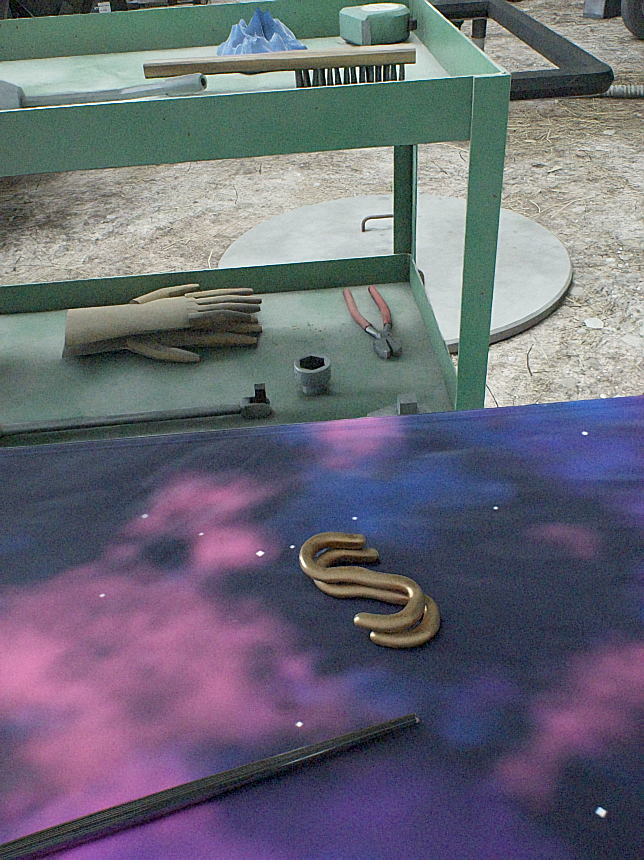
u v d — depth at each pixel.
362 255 2.360
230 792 0.337
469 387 0.797
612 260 2.323
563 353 1.935
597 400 0.552
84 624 0.416
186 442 0.539
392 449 0.520
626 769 0.336
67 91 0.852
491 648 0.389
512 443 0.518
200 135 0.636
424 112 0.637
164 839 0.323
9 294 1.190
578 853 0.310
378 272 1.210
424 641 0.390
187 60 0.785
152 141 0.636
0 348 1.124
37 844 0.316
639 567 0.426
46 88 0.869
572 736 0.349
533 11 5.549
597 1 5.161
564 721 0.356
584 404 0.549
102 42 0.996
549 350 1.950
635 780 0.332
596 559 0.433
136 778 0.345
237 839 0.321
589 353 1.929
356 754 0.348
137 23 0.986
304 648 0.396
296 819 0.327
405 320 1.125
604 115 3.488
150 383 1.028
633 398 0.551
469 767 0.341
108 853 0.320
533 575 0.426
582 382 1.830
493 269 0.721
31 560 0.456
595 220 2.572
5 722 0.371
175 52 0.987
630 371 1.856
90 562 0.452
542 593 0.416
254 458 0.521
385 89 0.625
